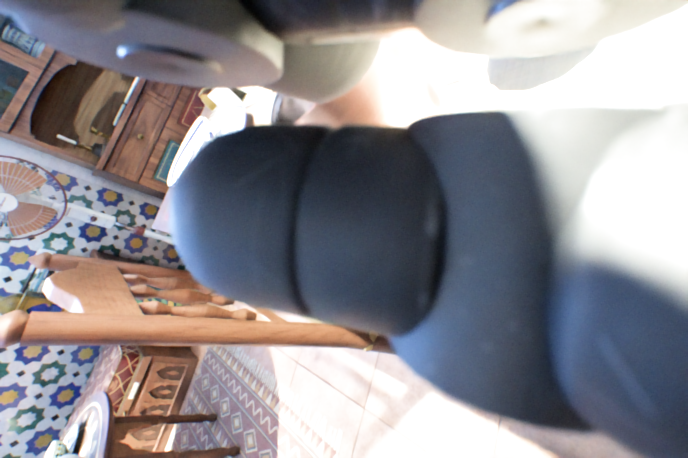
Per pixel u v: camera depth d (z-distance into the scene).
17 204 1.528
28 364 1.989
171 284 0.641
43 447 2.056
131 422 1.378
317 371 1.255
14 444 1.975
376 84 0.160
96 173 1.973
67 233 2.072
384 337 0.626
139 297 0.524
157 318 0.375
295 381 1.323
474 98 0.225
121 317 0.352
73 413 1.957
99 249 2.180
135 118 1.904
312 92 0.053
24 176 1.541
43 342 0.309
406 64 0.169
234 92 0.644
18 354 1.960
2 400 1.931
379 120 0.166
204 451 1.317
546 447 0.698
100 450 1.063
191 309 0.482
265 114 0.527
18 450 1.987
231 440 1.477
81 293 0.420
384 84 0.161
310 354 1.317
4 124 1.672
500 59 0.221
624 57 0.165
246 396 1.514
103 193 2.182
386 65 0.161
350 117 0.163
